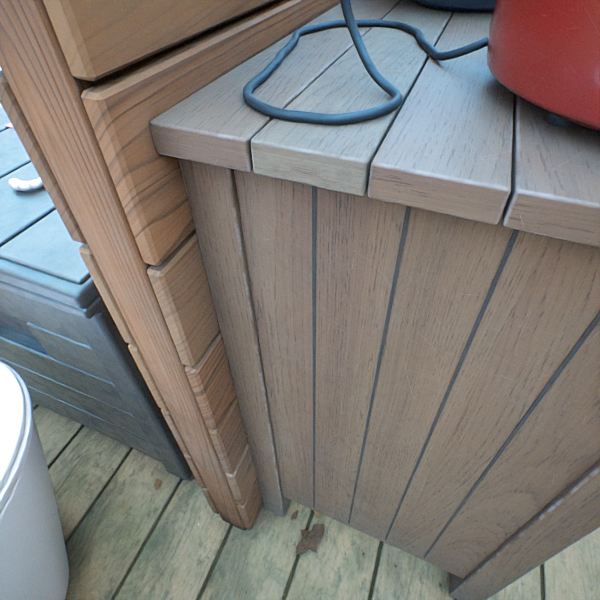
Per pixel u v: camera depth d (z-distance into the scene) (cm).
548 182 20.8
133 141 26.0
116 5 22.4
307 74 33.3
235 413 55.2
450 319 31.3
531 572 76.9
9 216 56.9
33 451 55.4
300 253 32.9
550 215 20.5
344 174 23.5
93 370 66.9
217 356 45.5
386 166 22.3
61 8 20.0
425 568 77.3
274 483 71.5
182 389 45.9
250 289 38.5
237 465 61.9
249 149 25.3
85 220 31.3
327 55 37.2
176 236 32.8
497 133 25.1
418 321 32.8
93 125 24.3
